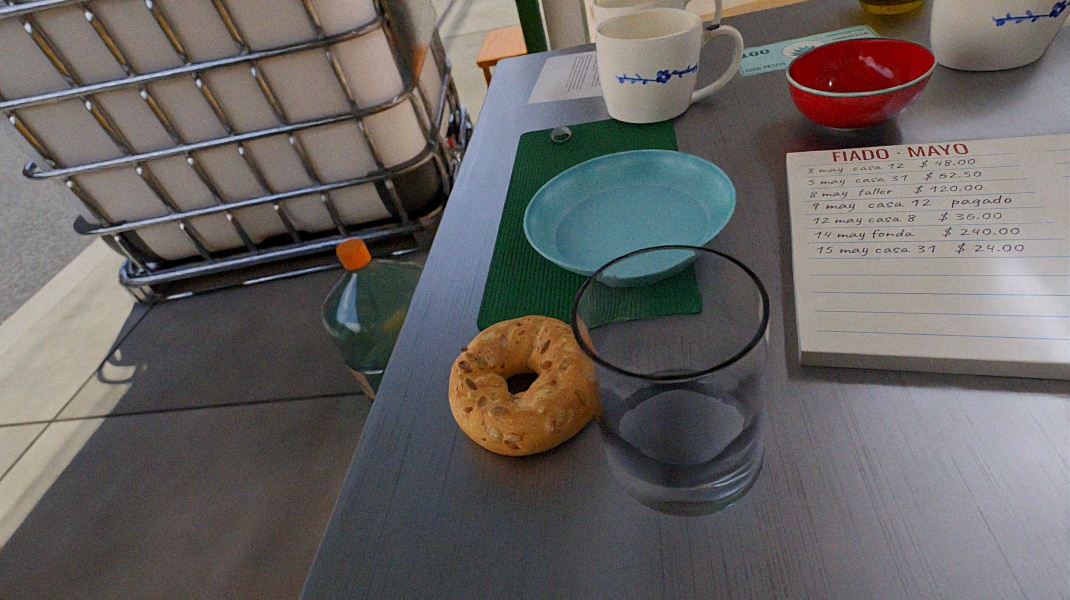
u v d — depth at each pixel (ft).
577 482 0.956
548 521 0.916
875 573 0.782
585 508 0.920
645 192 1.508
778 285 1.200
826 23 2.115
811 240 1.224
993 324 0.988
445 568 0.894
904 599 0.756
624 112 1.793
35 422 6.027
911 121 1.549
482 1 14.701
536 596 0.838
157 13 5.245
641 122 1.794
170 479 5.130
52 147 6.014
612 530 0.886
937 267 1.103
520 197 1.638
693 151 1.655
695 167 1.462
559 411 0.967
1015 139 1.343
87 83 5.649
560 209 1.503
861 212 1.259
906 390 0.970
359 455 1.083
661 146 1.695
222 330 6.580
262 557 4.399
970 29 1.601
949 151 1.357
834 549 0.812
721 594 0.796
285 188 6.434
